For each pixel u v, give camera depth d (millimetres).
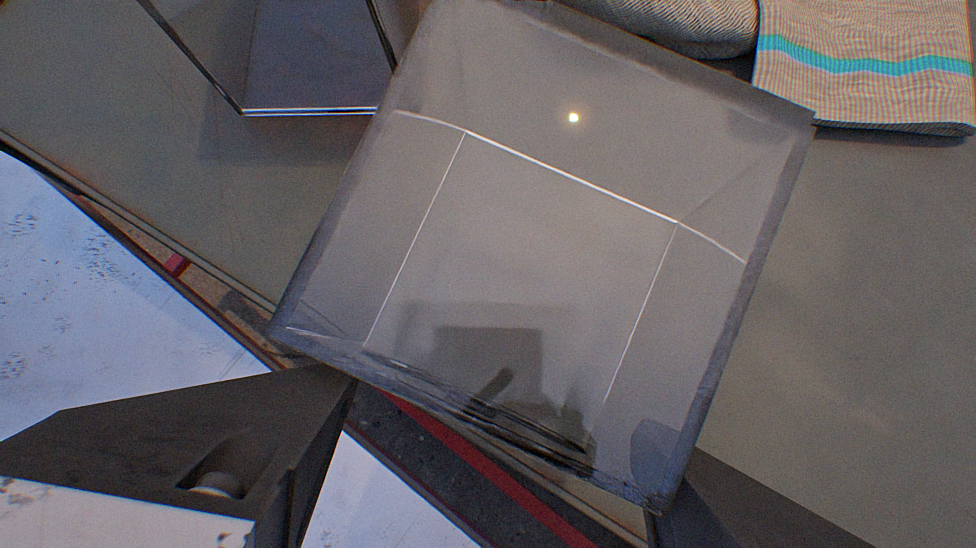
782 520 96
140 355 329
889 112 229
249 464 79
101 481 64
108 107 263
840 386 214
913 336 217
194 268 1146
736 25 231
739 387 216
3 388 329
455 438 837
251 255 241
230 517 60
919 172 233
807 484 206
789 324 221
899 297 221
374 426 1047
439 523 297
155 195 250
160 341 331
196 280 1139
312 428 89
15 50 274
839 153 237
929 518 201
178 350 329
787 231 230
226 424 83
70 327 336
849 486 205
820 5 243
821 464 207
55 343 334
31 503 57
